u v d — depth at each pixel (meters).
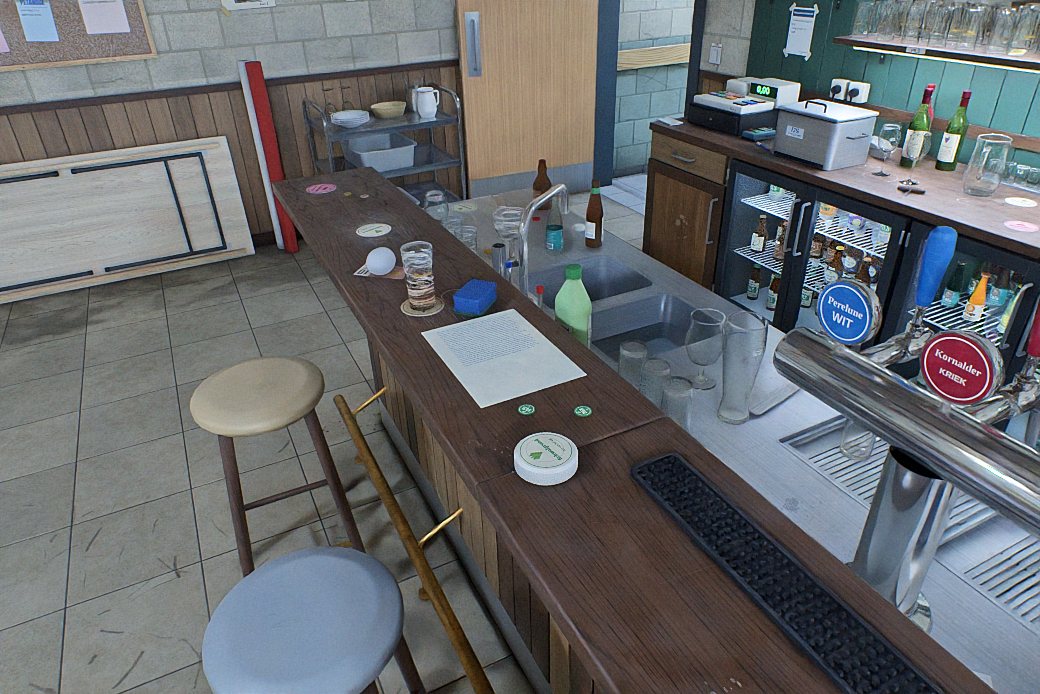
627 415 1.138
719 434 1.375
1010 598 1.034
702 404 1.463
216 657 1.141
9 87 3.727
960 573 1.075
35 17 3.634
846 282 0.914
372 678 1.129
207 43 4.047
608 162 5.511
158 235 4.290
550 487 0.995
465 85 4.709
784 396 1.470
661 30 5.365
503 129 4.966
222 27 4.047
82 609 2.152
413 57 4.611
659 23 5.330
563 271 2.121
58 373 3.361
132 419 3.015
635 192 5.452
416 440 2.391
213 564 2.294
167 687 1.917
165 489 2.619
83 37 3.764
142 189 4.174
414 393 1.215
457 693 1.877
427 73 4.692
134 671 1.962
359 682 1.108
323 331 3.648
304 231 1.917
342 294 1.615
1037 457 0.756
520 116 4.972
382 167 4.269
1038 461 0.751
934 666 0.738
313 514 2.481
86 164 3.964
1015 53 2.435
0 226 3.922
